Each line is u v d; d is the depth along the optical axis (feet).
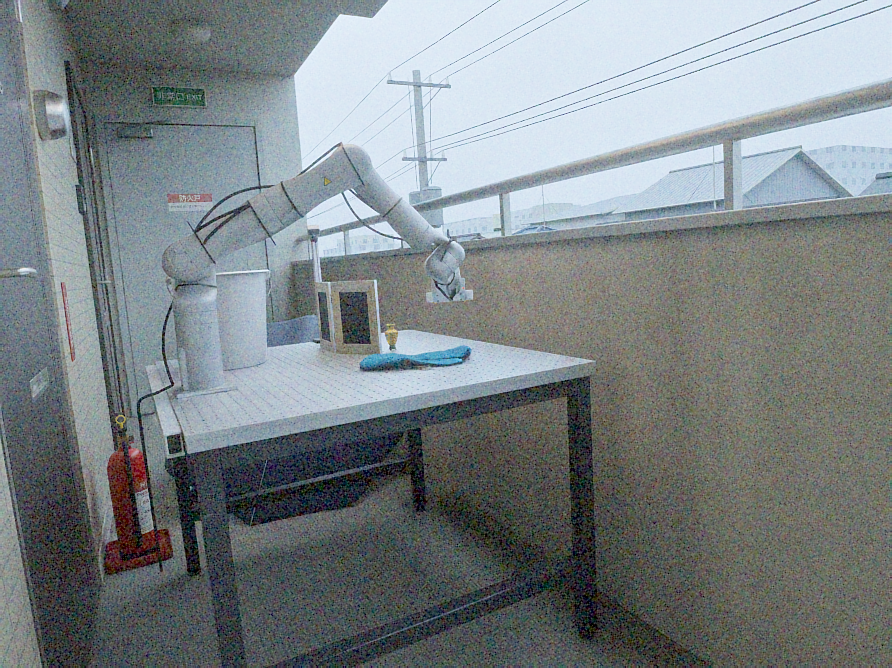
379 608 5.545
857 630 3.444
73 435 5.871
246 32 12.049
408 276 8.809
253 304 5.405
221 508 3.383
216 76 14.193
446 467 8.388
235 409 3.779
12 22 5.083
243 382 4.689
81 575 5.203
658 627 4.952
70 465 5.449
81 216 9.384
